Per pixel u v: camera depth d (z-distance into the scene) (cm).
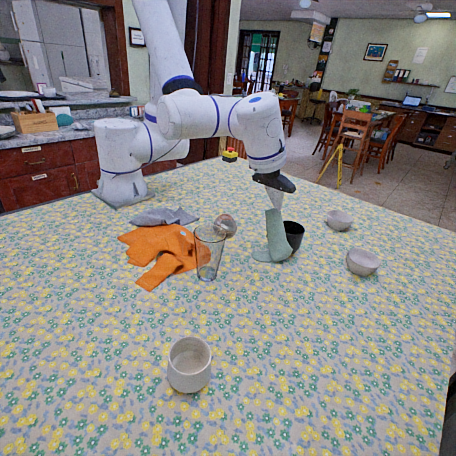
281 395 52.8
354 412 51.4
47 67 426.7
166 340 60.8
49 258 80.0
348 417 50.6
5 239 85.6
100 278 75.0
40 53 418.5
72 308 65.7
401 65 631.9
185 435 45.9
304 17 625.2
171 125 61.2
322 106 772.8
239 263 85.9
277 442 46.2
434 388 56.8
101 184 109.3
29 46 432.7
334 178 400.2
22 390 49.6
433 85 596.4
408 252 99.8
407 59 621.5
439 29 572.5
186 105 61.5
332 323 68.9
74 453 42.7
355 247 99.5
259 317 68.5
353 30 664.6
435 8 490.2
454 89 590.2
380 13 577.6
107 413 47.7
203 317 67.0
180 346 54.8
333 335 65.8
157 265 80.6
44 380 51.3
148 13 64.7
